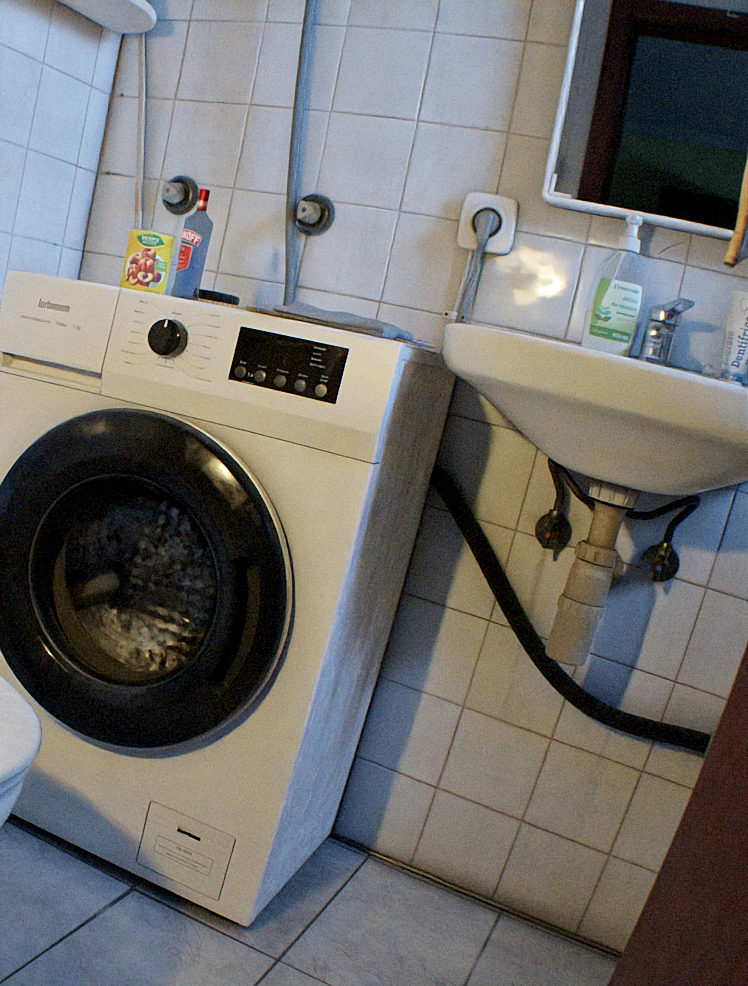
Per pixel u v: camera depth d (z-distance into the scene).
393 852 1.673
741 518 1.302
